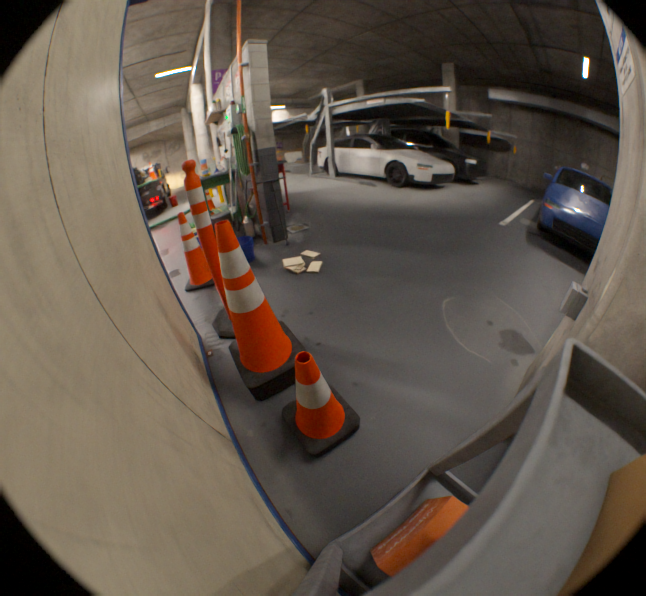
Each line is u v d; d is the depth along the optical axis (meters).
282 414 0.868
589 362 0.142
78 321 0.197
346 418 0.838
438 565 0.052
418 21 2.880
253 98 1.618
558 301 1.368
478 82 6.567
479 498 0.105
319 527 0.508
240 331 0.891
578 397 0.145
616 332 0.278
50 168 0.126
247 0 1.807
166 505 0.162
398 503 0.471
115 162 0.482
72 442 0.082
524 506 0.080
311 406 0.672
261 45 1.296
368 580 0.242
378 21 3.212
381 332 1.352
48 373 0.095
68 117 0.137
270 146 1.997
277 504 0.586
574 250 2.204
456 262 1.990
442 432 0.797
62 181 0.172
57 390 0.100
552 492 0.075
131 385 0.294
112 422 0.180
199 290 1.859
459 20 2.280
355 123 9.788
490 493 0.097
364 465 0.727
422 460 0.708
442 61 5.354
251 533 0.295
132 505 0.103
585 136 3.886
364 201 3.920
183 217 1.625
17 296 0.068
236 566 0.147
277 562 0.244
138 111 5.878
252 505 0.441
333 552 0.259
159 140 12.146
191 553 0.109
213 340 1.352
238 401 0.996
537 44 1.675
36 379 0.071
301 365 0.585
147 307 0.578
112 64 0.262
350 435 0.835
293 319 1.497
